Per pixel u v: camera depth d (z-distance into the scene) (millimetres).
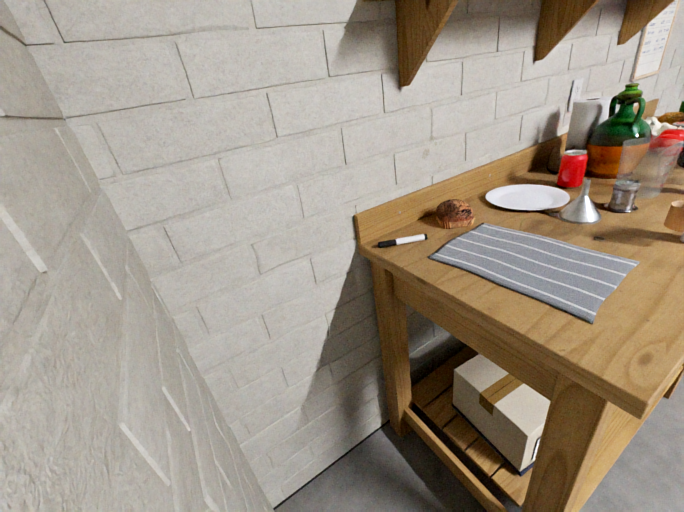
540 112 1163
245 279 749
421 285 705
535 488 668
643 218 779
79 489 150
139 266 563
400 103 816
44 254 218
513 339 535
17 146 252
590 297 559
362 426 1230
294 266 811
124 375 273
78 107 493
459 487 1078
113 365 255
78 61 476
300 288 844
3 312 152
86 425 180
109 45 492
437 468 1139
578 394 496
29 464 128
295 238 784
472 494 970
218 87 586
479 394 956
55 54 461
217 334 761
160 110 554
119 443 214
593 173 1063
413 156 901
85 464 163
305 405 1011
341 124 751
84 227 345
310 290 869
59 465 144
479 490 924
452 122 939
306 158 728
